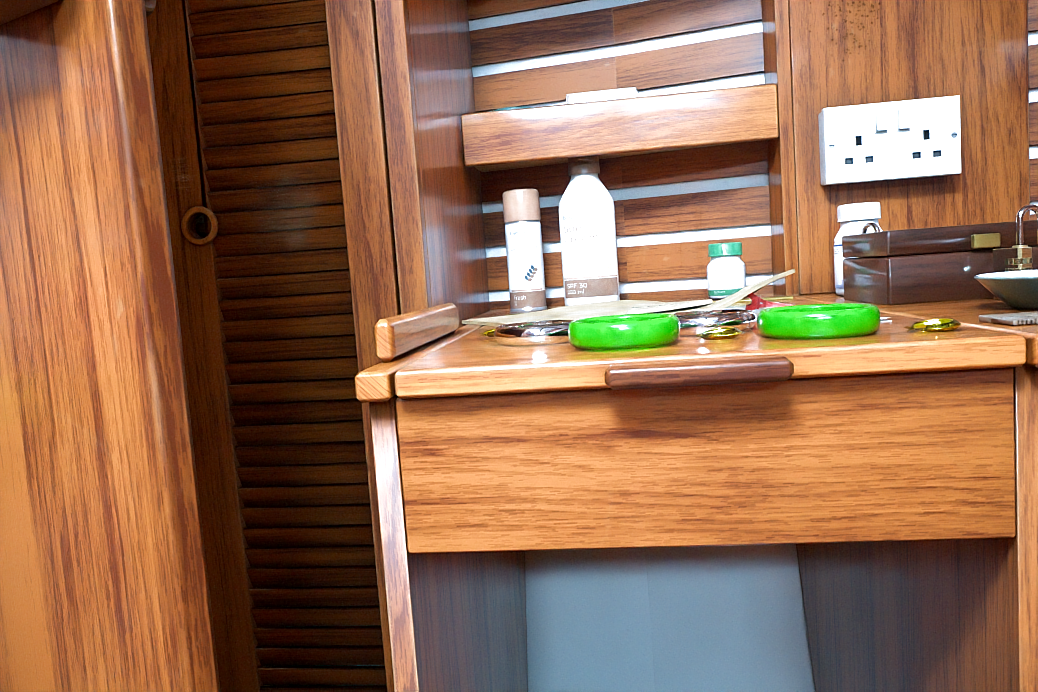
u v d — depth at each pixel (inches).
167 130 28.21
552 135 35.91
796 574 36.61
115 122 13.16
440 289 29.95
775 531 16.79
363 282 27.88
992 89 33.48
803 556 35.10
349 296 28.13
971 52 33.43
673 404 16.79
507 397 17.22
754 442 16.66
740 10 37.23
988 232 25.02
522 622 37.78
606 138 35.63
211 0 27.77
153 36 27.93
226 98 28.18
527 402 17.17
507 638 32.57
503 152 36.26
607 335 17.59
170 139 28.23
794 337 17.36
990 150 33.72
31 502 15.86
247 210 28.32
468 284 36.30
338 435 28.89
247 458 29.38
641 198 39.80
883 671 25.17
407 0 27.37
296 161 27.92
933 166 33.04
